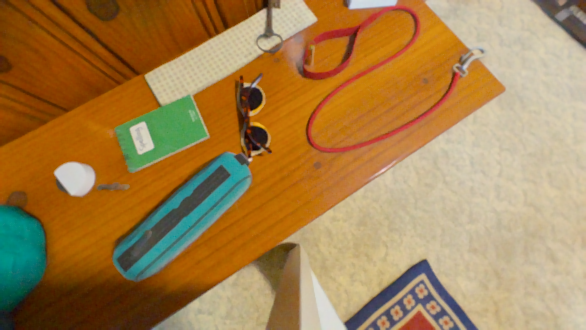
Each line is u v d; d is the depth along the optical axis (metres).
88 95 0.412
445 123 0.379
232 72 0.405
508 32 0.962
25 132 0.404
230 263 0.330
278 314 0.251
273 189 0.355
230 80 0.402
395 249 0.762
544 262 0.748
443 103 0.388
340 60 0.409
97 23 0.328
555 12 0.950
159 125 0.374
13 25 0.282
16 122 0.381
